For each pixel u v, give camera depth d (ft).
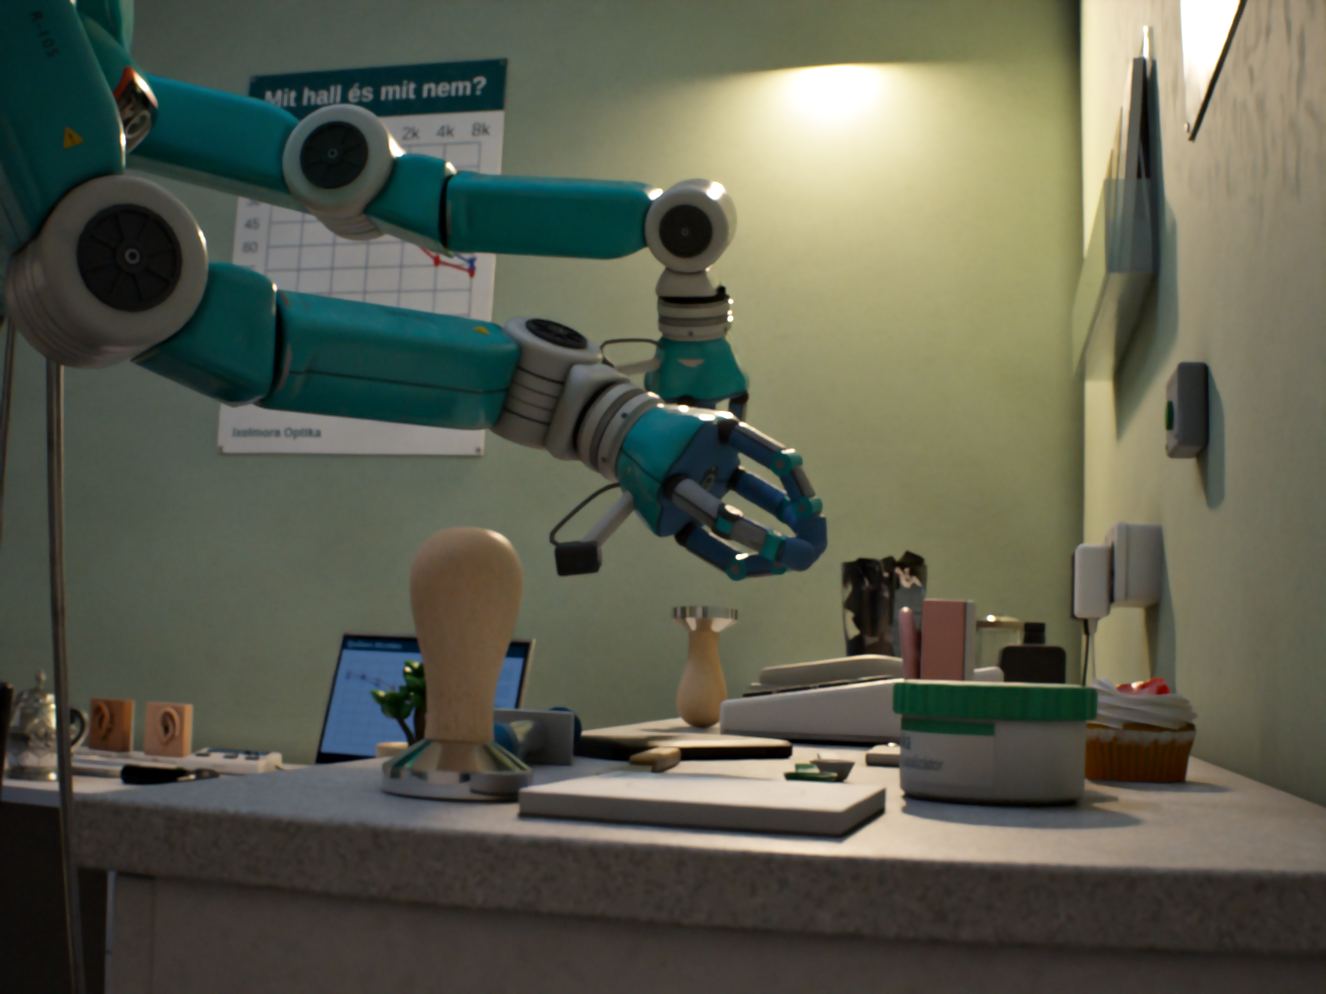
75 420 8.923
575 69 8.499
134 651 8.674
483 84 8.593
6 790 6.226
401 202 3.924
